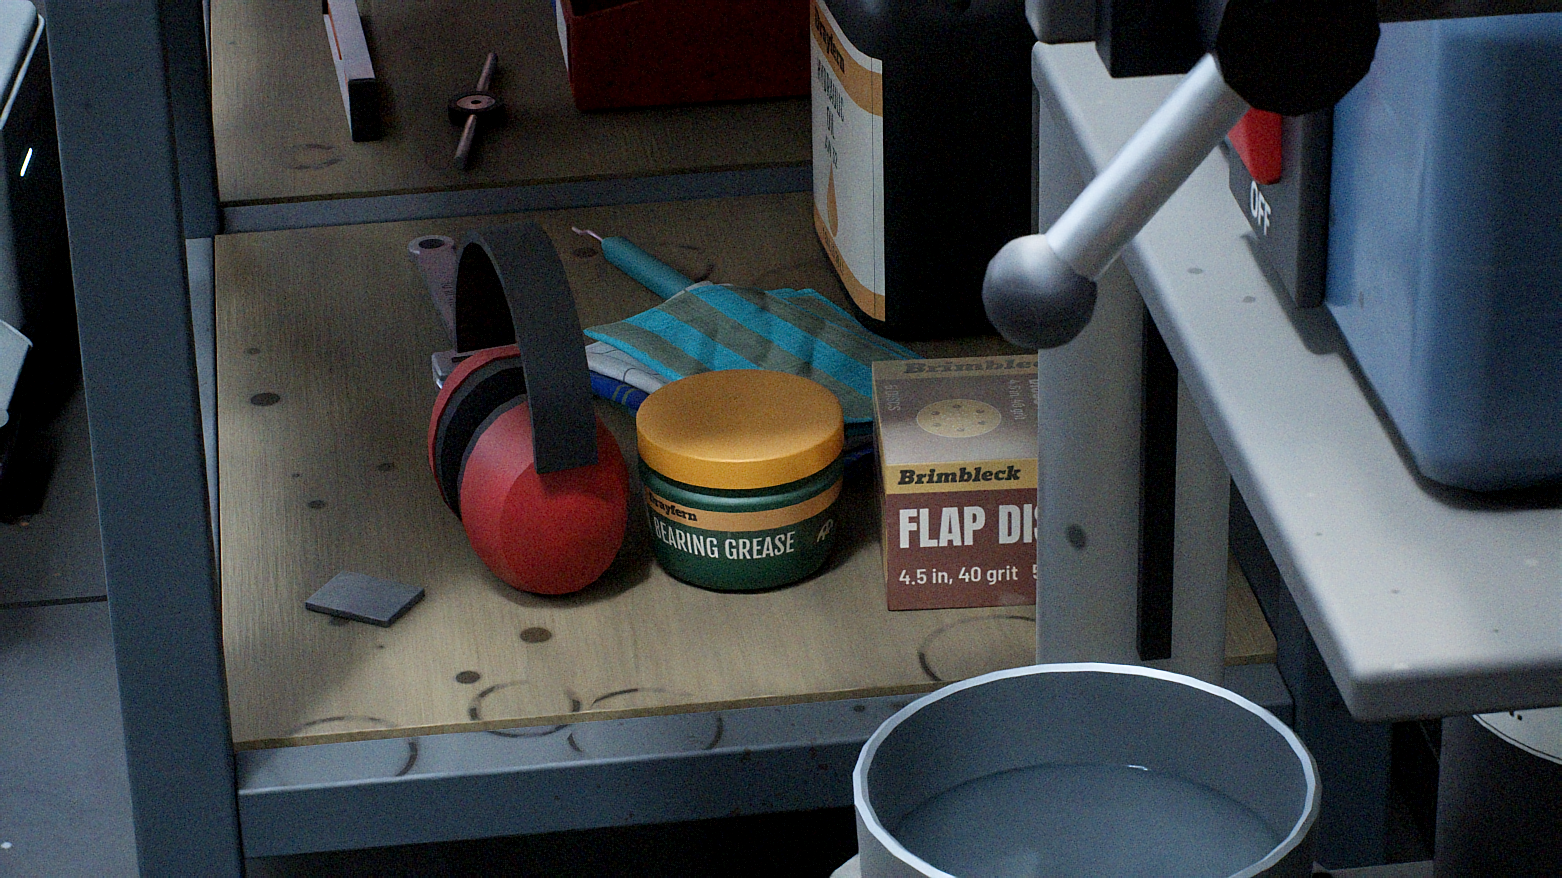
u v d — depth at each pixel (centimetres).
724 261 249.7
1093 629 154.9
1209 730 91.0
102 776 234.2
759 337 235.9
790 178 261.2
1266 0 57.0
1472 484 74.2
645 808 199.8
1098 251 58.7
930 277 237.1
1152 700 91.5
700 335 236.3
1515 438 73.5
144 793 195.1
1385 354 75.6
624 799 199.4
